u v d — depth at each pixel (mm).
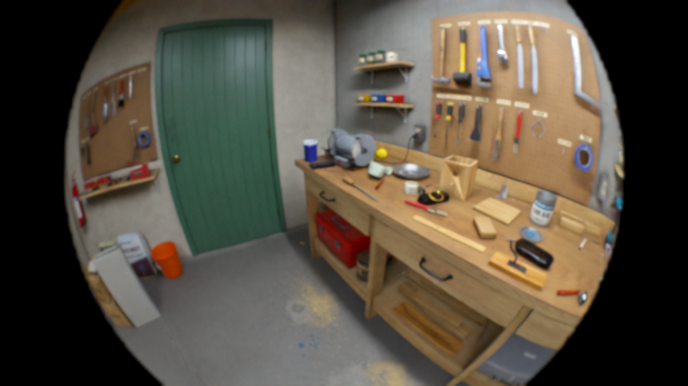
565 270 382
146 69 1096
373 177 1227
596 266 274
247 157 1834
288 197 2171
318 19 1810
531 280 394
